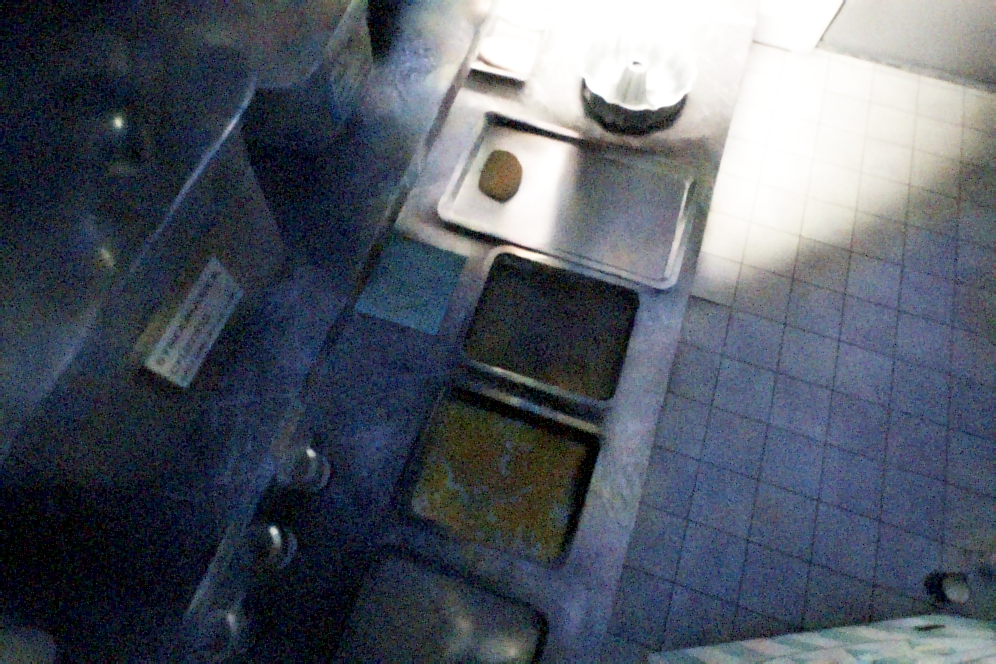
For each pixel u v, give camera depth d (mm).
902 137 2393
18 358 276
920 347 2040
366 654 867
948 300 2112
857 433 1919
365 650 869
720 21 1411
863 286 2128
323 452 1002
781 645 1487
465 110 1293
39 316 287
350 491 978
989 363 2021
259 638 879
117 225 305
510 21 1387
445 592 898
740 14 1421
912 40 2441
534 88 1321
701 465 1871
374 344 1079
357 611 865
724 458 1881
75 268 298
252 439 459
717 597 1725
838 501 1836
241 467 450
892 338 2051
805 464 1878
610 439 1019
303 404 491
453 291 1123
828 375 1995
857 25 2460
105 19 360
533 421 997
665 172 1231
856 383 1985
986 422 1941
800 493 1843
